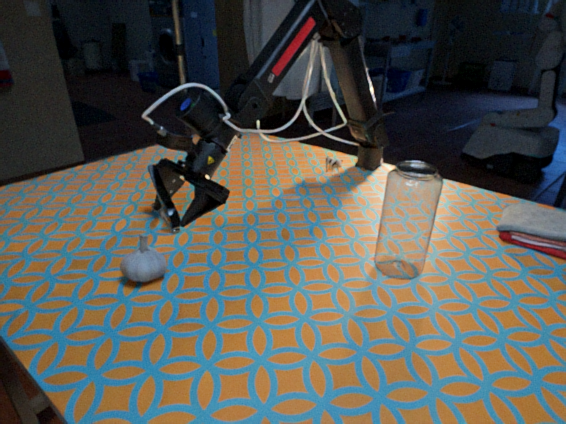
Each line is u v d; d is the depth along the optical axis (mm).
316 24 680
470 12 6960
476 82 6922
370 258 594
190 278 539
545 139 2753
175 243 620
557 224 650
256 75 658
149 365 405
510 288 535
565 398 380
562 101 6031
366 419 356
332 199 782
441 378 398
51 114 2653
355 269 567
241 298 503
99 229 654
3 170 2542
